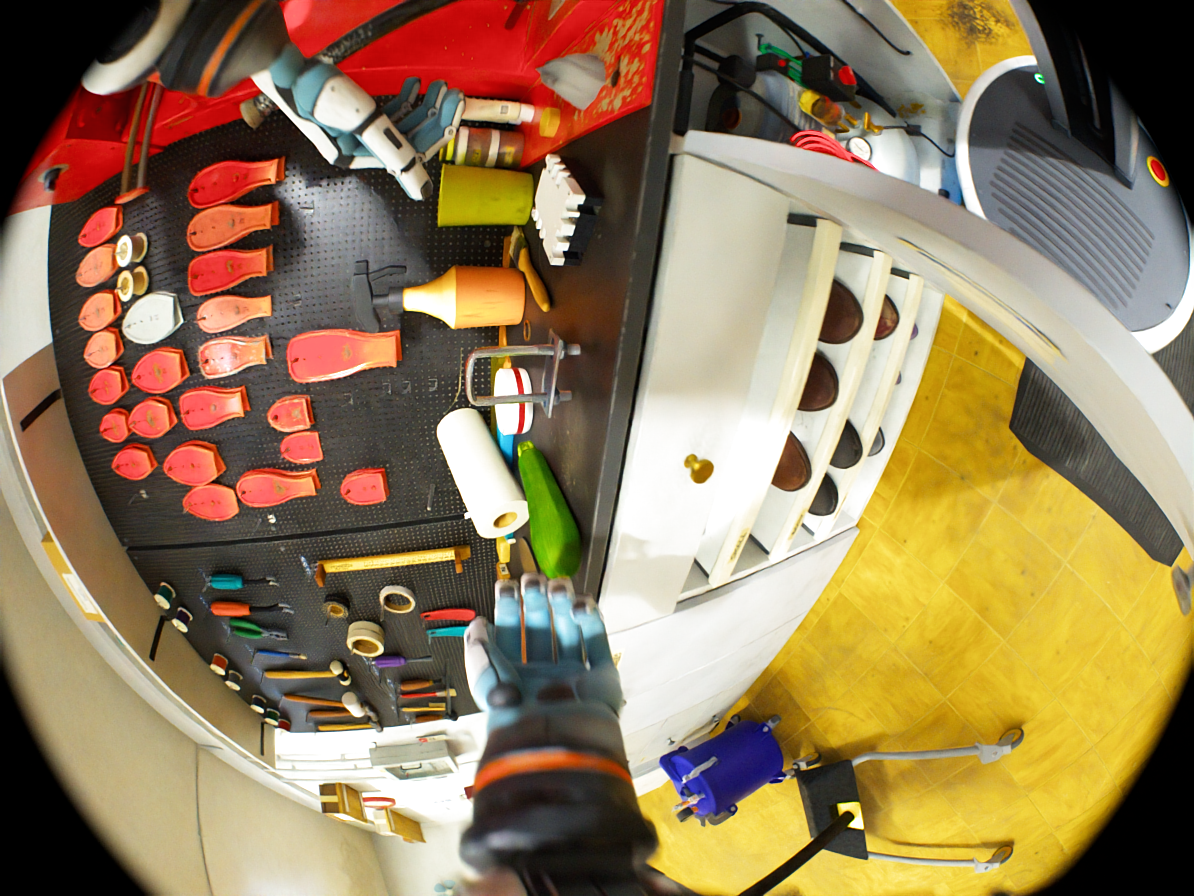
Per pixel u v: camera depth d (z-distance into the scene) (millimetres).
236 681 737
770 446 455
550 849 71
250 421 545
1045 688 322
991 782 348
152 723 582
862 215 190
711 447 397
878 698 786
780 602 758
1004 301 129
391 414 674
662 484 394
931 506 698
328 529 721
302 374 545
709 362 340
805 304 376
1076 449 343
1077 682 238
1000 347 497
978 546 575
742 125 446
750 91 332
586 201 279
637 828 83
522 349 337
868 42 295
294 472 627
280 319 498
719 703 1082
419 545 843
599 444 344
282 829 1086
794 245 373
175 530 527
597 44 231
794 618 896
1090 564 290
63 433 253
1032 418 443
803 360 403
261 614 729
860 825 627
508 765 101
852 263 431
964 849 288
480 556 935
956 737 515
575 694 170
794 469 548
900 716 702
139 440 414
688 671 740
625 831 81
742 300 320
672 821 1915
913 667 700
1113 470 251
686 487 412
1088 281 183
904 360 631
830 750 911
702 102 583
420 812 2172
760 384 461
